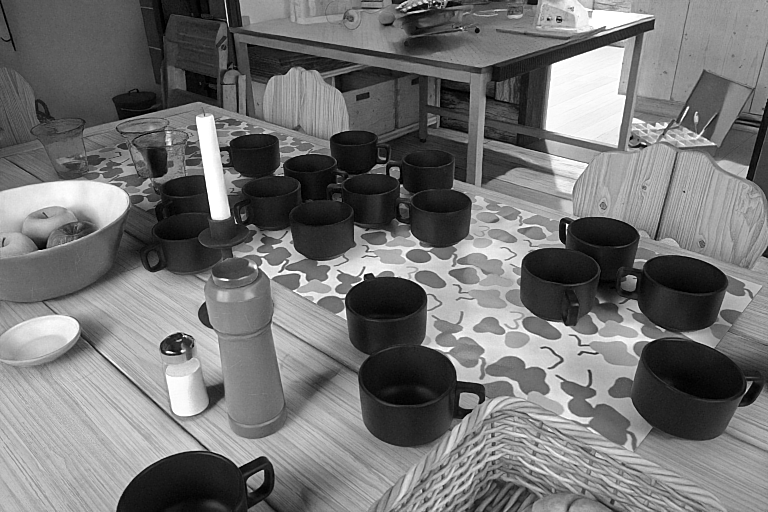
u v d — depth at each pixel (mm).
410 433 552
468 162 1998
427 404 539
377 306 737
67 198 930
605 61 5507
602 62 5474
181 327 760
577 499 464
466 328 745
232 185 1149
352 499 533
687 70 3808
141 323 769
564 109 4232
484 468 523
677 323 701
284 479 553
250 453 581
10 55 3304
